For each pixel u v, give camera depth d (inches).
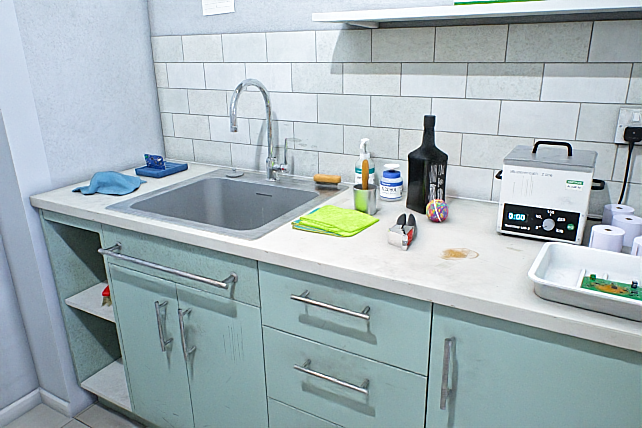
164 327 59.63
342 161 66.88
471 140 57.32
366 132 63.77
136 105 77.48
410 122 60.39
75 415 76.34
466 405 41.21
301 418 52.10
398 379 44.00
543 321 34.91
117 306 63.46
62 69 66.26
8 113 61.16
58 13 64.66
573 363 35.53
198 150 79.81
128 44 74.55
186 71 76.05
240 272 50.09
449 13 47.27
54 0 63.95
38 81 63.75
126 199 62.63
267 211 68.76
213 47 72.05
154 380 64.32
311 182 67.90
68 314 71.64
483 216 53.72
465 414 41.53
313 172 69.80
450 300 38.13
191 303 55.61
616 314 33.80
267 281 48.55
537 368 37.04
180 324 54.99
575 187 43.51
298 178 70.41
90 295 71.72
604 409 35.40
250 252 47.43
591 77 49.45
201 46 73.12
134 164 78.86
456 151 58.60
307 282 45.97
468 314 38.58
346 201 59.82
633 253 40.81
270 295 48.92
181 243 53.36
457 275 40.49
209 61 73.20
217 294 53.16
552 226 44.82
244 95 71.85
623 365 33.81
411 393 43.74
